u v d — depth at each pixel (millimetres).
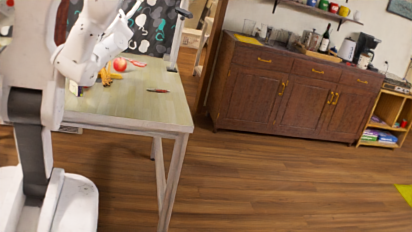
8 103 934
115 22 1215
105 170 2068
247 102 2763
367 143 3281
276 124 2917
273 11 2878
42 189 1212
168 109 1375
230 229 1838
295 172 2587
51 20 929
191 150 2548
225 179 2293
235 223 1895
